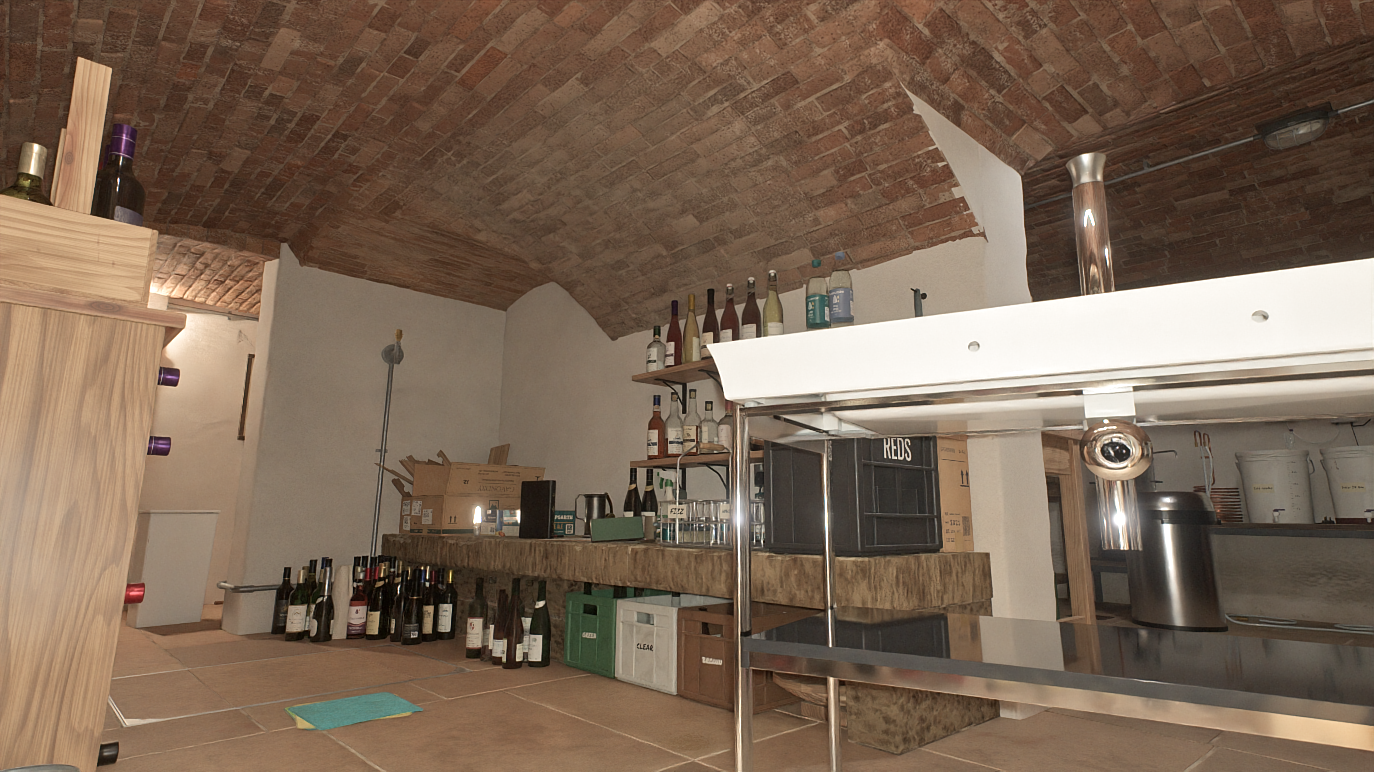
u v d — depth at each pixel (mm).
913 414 1104
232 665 2685
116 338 1116
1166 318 815
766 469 1947
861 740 1755
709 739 1793
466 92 2375
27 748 1000
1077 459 2849
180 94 2293
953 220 2266
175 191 3025
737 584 1046
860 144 2214
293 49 2142
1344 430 4262
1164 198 4037
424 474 3664
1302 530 3964
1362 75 3008
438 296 4241
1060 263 4758
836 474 1789
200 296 4600
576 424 3783
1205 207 4053
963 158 2219
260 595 3446
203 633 3426
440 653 2902
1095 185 963
